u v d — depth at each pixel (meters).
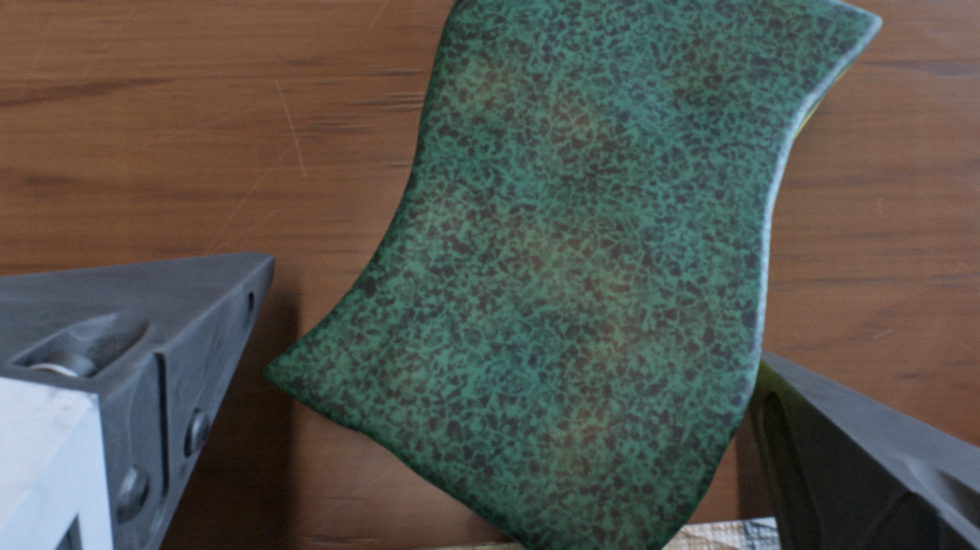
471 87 0.130
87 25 0.163
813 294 0.147
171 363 0.086
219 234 0.152
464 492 0.114
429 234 0.124
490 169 0.127
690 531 0.136
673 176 0.125
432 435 0.115
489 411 0.116
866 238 0.149
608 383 0.117
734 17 0.133
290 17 0.163
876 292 0.146
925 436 0.109
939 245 0.149
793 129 0.128
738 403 0.116
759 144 0.127
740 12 0.133
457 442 0.115
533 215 0.124
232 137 0.157
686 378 0.118
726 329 0.119
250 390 0.144
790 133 0.127
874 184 0.152
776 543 0.135
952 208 0.150
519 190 0.126
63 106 0.159
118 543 0.080
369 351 0.118
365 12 0.163
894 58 0.159
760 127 0.127
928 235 0.149
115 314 0.090
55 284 0.095
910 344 0.144
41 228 0.152
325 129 0.157
